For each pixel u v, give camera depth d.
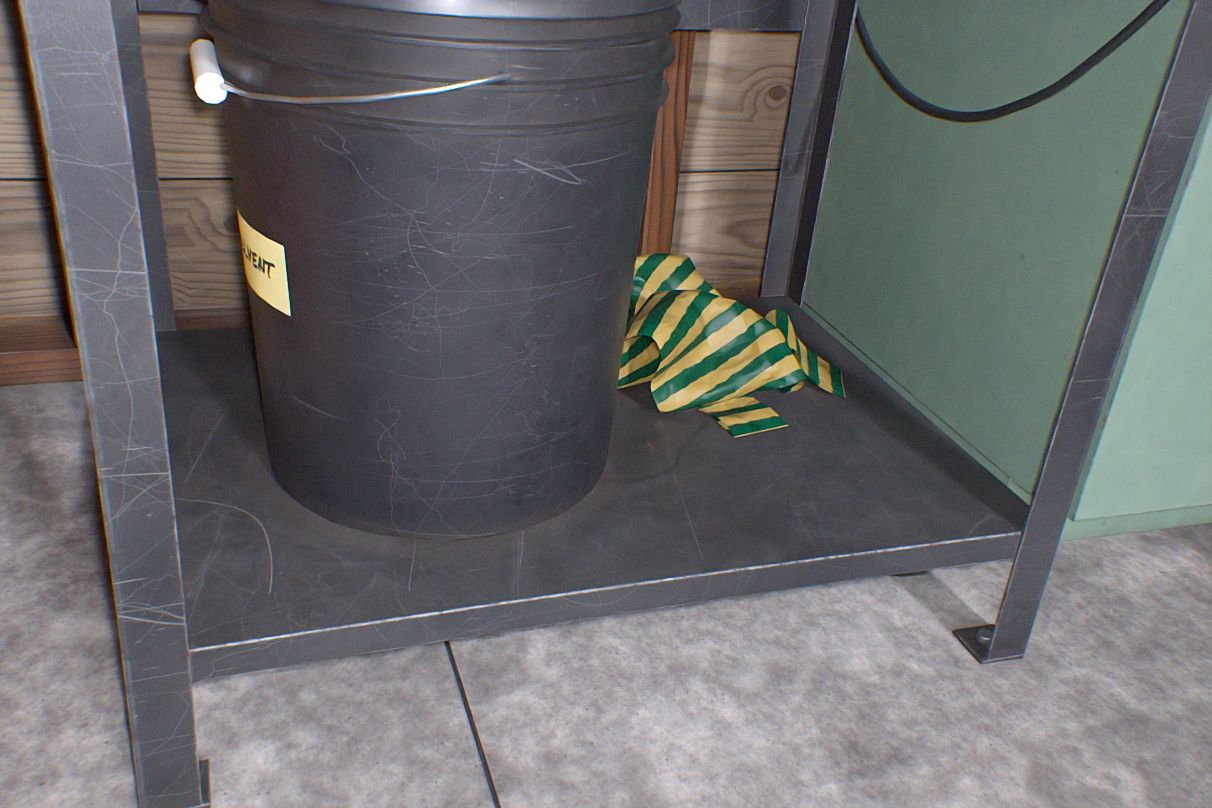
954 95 1.079
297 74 0.664
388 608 0.746
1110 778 0.848
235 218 1.289
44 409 1.177
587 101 0.688
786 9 1.115
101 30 0.527
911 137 1.146
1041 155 0.977
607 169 0.726
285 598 0.748
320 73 0.656
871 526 0.876
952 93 1.081
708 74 1.384
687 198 1.454
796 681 0.905
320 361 0.758
